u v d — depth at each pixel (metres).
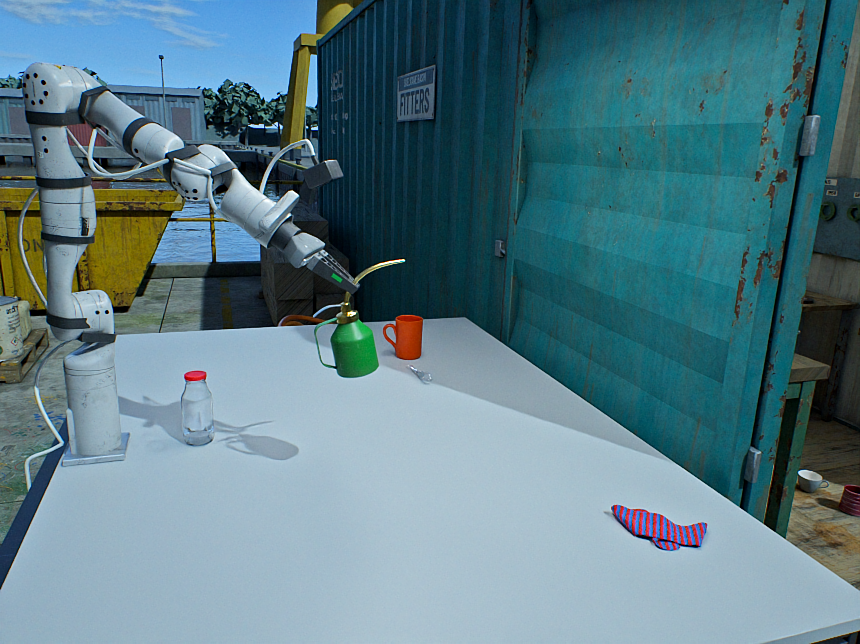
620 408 1.734
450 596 0.981
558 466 1.397
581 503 1.253
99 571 1.010
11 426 3.461
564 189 1.994
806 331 4.077
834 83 1.177
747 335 1.287
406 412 1.651
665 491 1.309
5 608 0.925
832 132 1.203
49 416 3.599
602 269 1.768
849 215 3.722
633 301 1.642
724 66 1.315
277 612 0.936
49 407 3.717
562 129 1.935
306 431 1.523
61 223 1.211
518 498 1.263
